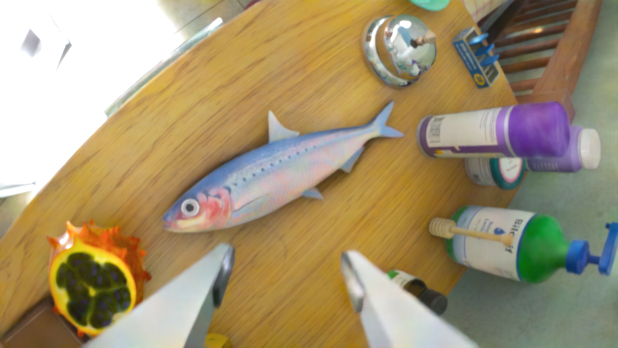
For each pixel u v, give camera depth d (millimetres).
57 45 691
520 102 522
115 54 880
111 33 869
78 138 847
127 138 259
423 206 381
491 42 888
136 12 896
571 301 287
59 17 616
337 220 338
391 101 358
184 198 252
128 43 894
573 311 276
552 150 230
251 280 305
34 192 789
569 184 414
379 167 355
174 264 277
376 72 342
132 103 260
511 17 949
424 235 383
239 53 295
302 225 323
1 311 203
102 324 186
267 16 303
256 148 304
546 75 537
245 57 297
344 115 338
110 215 254
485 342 332
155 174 270
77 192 242
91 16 836
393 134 358
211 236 290
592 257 241
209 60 284
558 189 425
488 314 361
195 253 285
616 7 631
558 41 620
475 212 371
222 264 106
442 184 392
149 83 265
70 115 833
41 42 661
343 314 344
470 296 404
